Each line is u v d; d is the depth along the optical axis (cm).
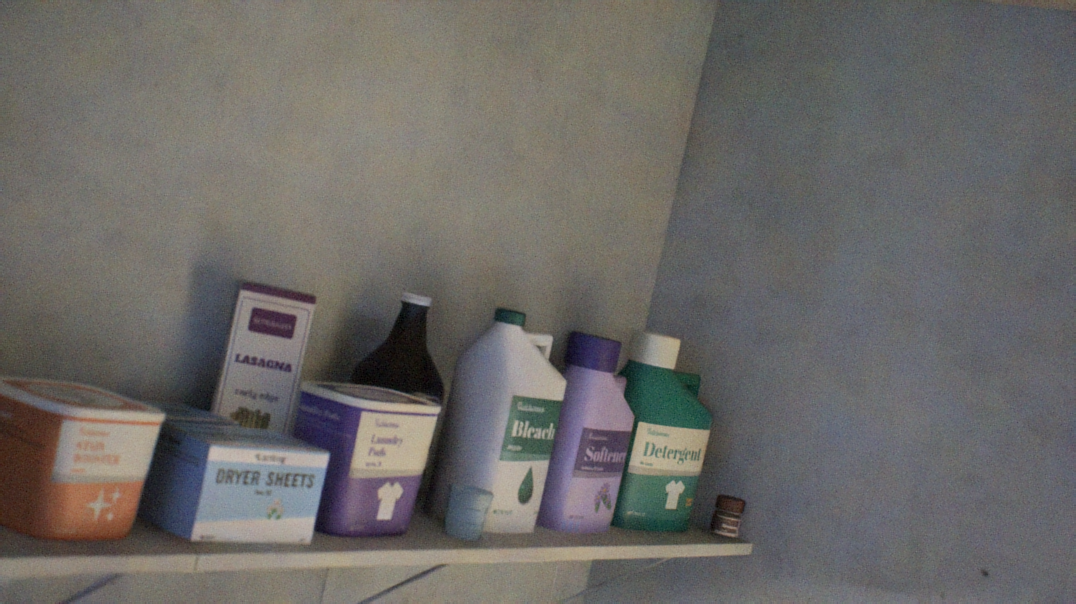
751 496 280.6
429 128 242.6
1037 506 253.5
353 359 239.5
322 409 208.0
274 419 213.5
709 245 289.8
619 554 246.5
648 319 295.2
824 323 276.2
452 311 254.3
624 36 274.6
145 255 207.1
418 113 240.2
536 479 238.5
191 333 215.2
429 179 244.6
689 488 271.8
